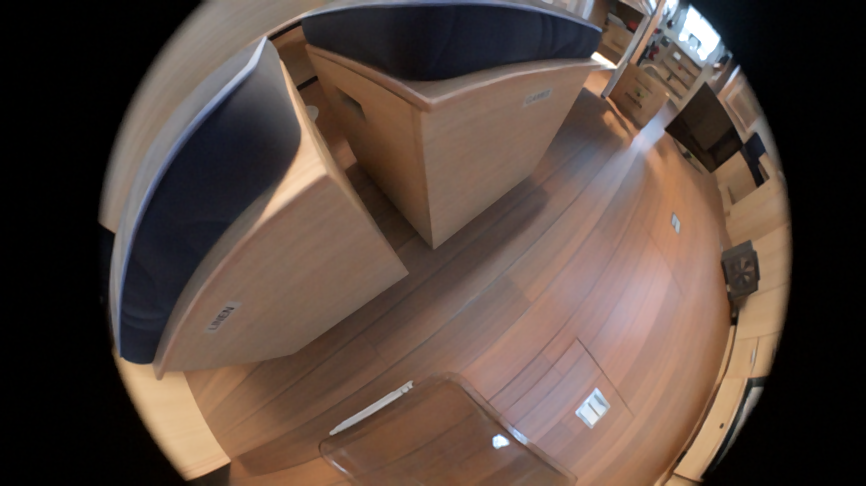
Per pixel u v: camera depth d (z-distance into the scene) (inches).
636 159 23.91
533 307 16.83
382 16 2.68
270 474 8.47
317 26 4.48
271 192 3.40
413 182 9.53
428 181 8.17
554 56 5.51
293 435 11.81
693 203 22.75
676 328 15.47
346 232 6.55
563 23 3.78
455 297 17.02
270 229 3.52
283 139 2.92
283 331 9.22
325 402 13.63
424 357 15.47
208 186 1.97
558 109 10.52
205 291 2.80
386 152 9.73
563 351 15.59
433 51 3.44
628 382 14.02
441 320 16.43
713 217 22.69
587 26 4.31
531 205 19.83
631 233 19.40
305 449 11.39
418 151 6.67
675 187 23.24
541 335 16.08
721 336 13.39
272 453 10.18
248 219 3.21
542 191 20.42
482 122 7.05
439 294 17.07
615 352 15.27
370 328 16.04
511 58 4.71
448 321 16.42
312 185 3.56
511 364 15.34
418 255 18.02
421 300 16.88
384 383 14.65
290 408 12.92
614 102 29.97
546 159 21.91
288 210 3.56
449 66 3.99
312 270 6.87
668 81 41.68
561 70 5.85
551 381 14.75
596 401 14.78
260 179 2.92
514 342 15.92
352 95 7.67
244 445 9.41
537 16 3.30
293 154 3.44
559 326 16.30
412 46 3.28
